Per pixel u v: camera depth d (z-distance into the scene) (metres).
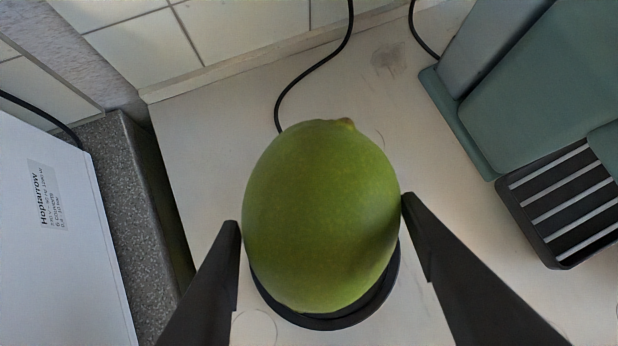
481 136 0.451
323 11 0.489
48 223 0.359
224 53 0.496
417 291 0.463
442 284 0.105
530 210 0.474
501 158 0.435
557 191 0.479
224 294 0.114
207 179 0.499
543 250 0.444
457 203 0.487
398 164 0.500
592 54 0.276
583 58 0.281
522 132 0.381
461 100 0.494
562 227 0.469
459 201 0.488
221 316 0.108
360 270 0.119
